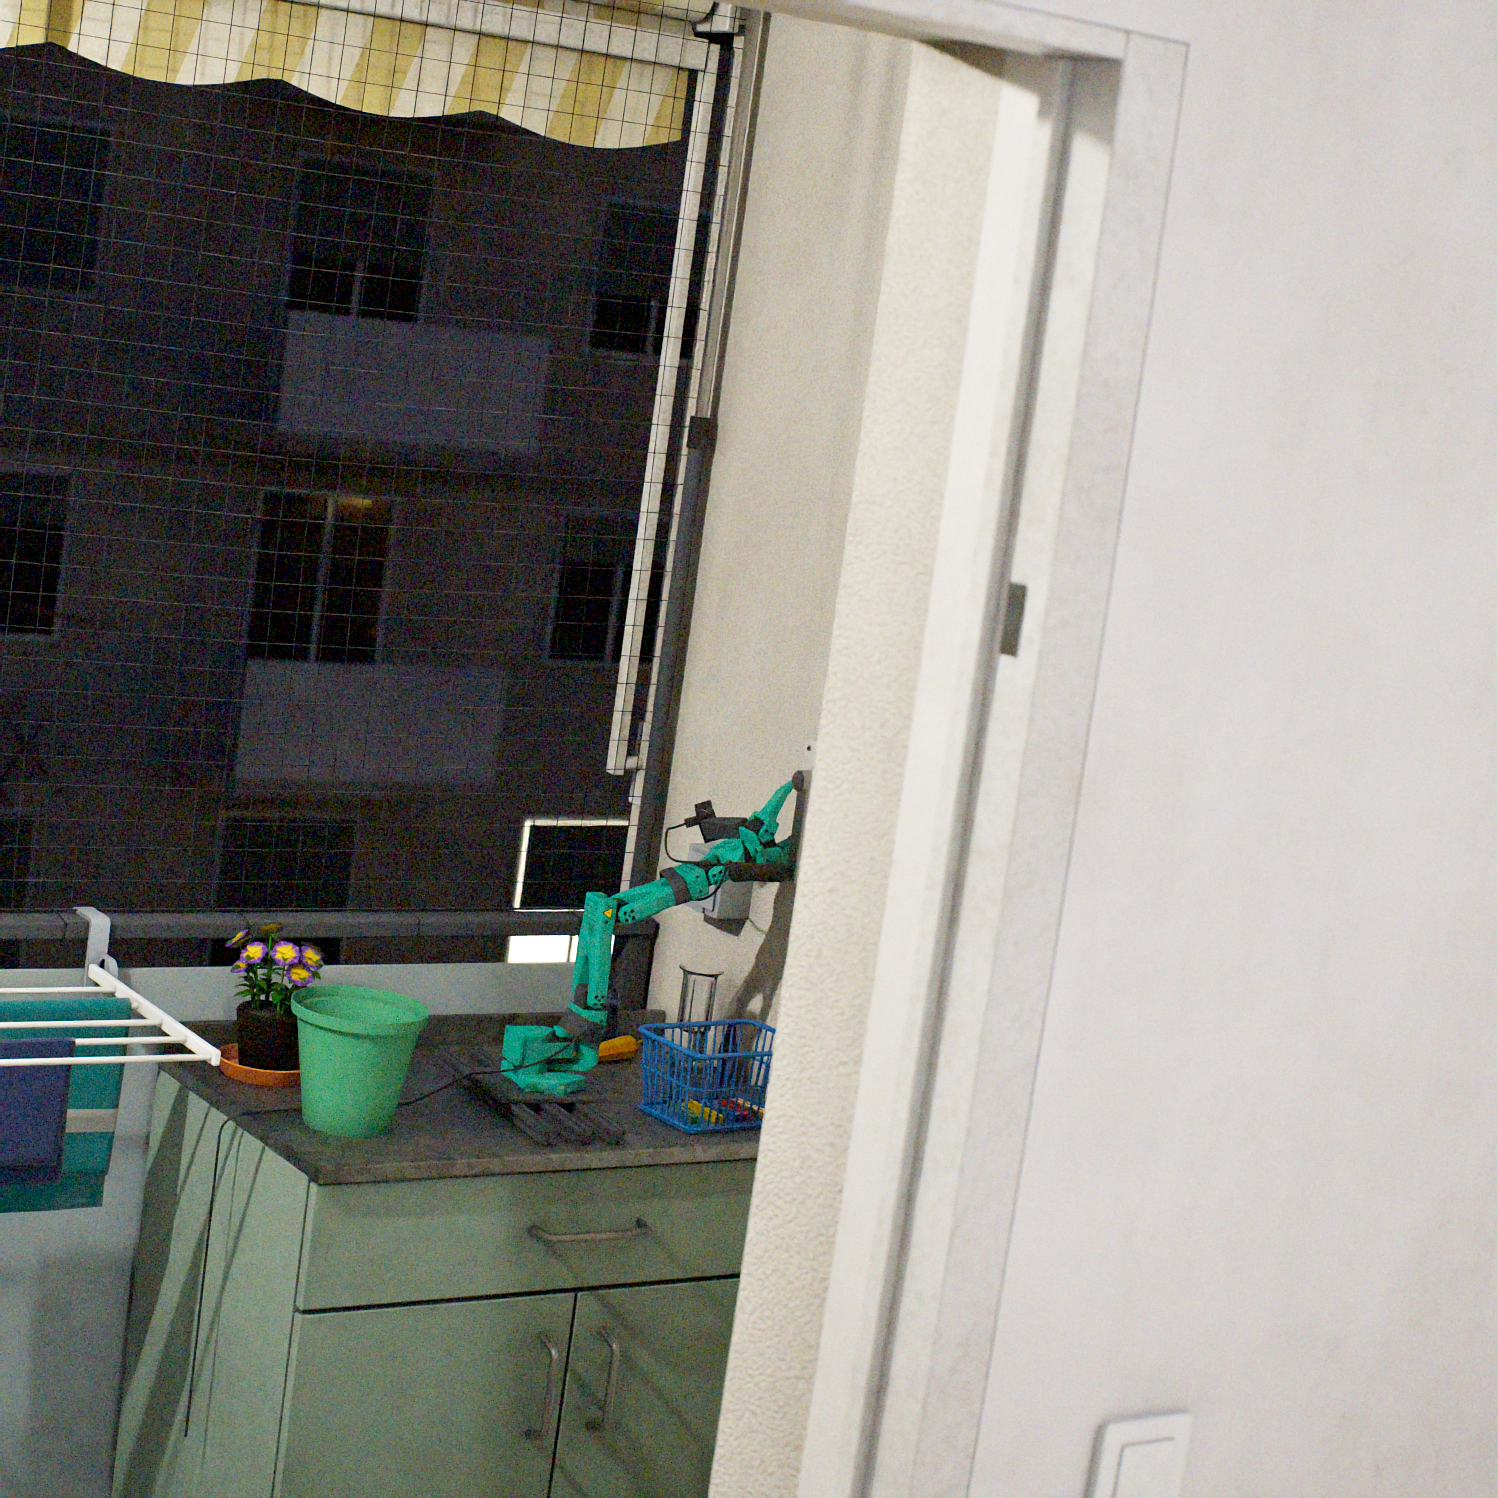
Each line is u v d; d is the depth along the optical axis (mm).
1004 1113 2031
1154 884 2069
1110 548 1995
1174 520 2022
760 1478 2286
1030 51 1963
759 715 4072
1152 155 1958
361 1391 3524
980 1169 2028
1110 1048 2074
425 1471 3593
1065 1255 2085
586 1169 3644
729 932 4106
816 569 3978
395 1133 3601
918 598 2177
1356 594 2127
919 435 2185
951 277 2162
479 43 4008
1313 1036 2182
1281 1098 2175
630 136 4155
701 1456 3816
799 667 3999
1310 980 2170
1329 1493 2283
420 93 3978
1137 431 1991
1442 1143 2281
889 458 2214
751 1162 3777
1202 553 2041
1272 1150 2179
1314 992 2174
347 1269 3485
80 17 3705
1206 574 2046
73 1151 3608
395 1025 3524
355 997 3676
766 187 4118
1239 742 2090
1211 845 2092
